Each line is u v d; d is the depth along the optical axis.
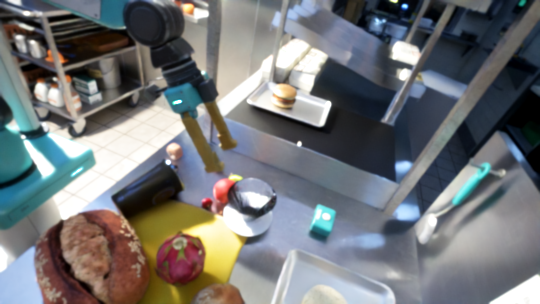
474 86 0.521
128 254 0.458
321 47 1.159
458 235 0.542
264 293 0.529
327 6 1.663
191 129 0.469
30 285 0.462
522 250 0.386
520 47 2.658
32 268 0.482
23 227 0.778
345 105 1.281
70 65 1.734
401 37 3.662
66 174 0.769
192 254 0.461
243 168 0.797
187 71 0.452
